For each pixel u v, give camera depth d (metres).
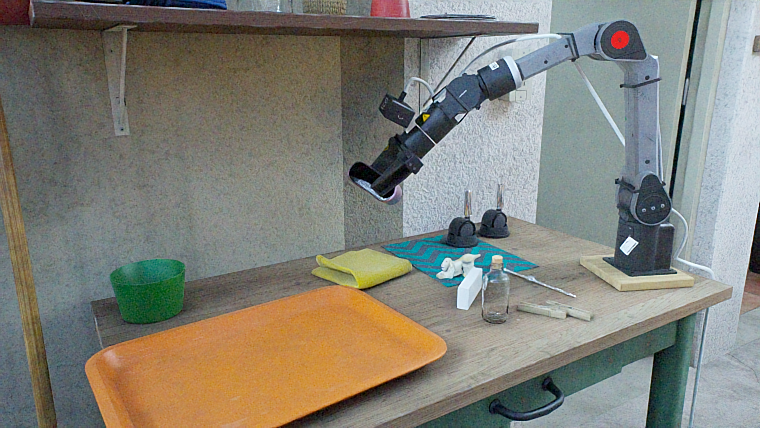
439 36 1.090
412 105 1.176
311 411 0.590
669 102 1.959
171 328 0.826
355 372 0.699
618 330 0.814
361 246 1.181
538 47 1.330
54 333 0.907
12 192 0.789
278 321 0.837
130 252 0.940
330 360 0.727
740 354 2.203
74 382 0.940
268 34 0.965
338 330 0.808
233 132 0.987
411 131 0.950
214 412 0.624
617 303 0.900
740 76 1.832
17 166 0.831
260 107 1.003
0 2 0.728
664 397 1.027
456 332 0.806
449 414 0.693
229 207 1.013
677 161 2.139
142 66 0.888
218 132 0.973
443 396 0.654
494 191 1.359
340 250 1.157
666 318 0.876
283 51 1.003
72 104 0.850
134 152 0.909
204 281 1.000
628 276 0.968
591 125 2.228
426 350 0.739
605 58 0.893
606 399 1.911
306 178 1.082
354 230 1.168
